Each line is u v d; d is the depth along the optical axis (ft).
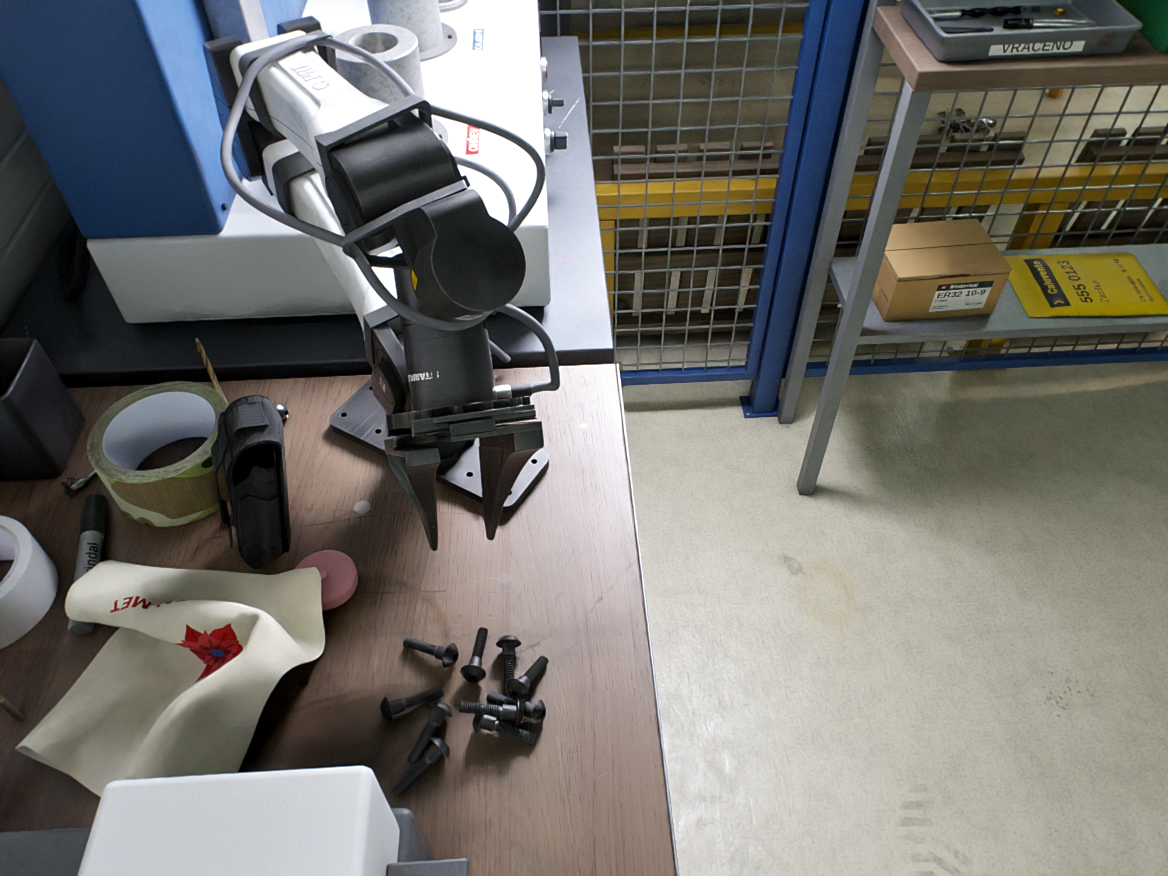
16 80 2.300
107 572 2.192
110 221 2.625
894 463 6.321
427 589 2.273
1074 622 5.456
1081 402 6.714
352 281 2.273
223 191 2.697
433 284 1.669
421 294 1.763
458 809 1.903
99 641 2.179
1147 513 6.010
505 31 3.637
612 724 2.028
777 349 6.160
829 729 5.009
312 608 2.163
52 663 2.140
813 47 4.622
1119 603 5.544
